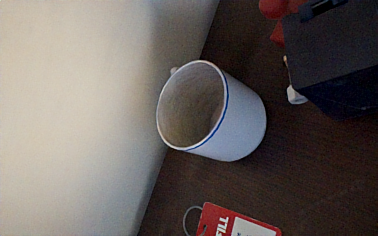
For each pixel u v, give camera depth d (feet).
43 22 1.012
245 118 0.975
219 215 1.143
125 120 1.302
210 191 1.201
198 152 0.990
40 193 1.134
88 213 1.287
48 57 1.046
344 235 0.872
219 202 1.163
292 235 0.964
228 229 1.106
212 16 1.491
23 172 1.078
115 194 1.355
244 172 1.124
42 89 1.057
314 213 0.937
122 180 1.362
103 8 1.132
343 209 0.889
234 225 1.094
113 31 1.178
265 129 1.087
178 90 1.125
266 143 1.094
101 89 1.199
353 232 0.859
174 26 1.358
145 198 1.474
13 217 1.090
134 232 1.478
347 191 0.893
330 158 0.944
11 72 0.984
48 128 1.100
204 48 1.404
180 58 1.421
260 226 1.032
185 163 1.318
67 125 1.143
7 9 0.939
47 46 1.036
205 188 1.220
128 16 1.204
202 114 1.243
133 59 1.261
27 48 0.998
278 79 1.123
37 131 1.077
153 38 1.301
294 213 0.975
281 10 0.975
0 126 0.998
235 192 1.129
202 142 0.919
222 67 1.308
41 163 1.112
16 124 1.028
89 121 1.197
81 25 1.094
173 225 1.281
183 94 1.147
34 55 1.016
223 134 0.935
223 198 1.156
